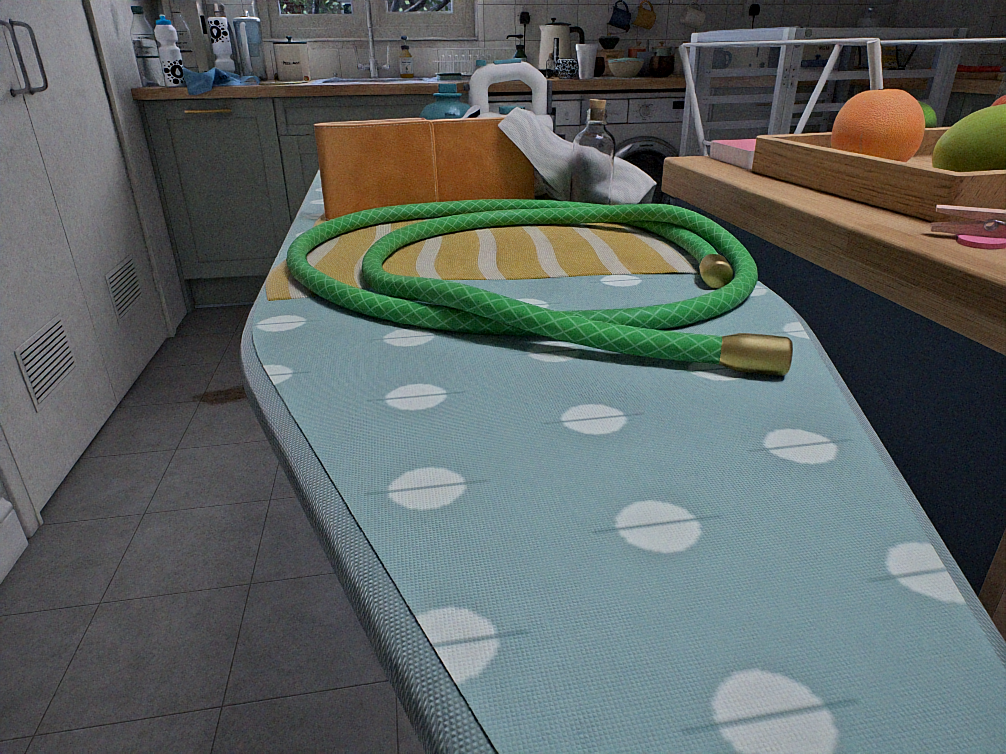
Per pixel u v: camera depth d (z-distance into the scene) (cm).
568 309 40.6
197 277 284.3
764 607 18.8
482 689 16.5
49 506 166.8
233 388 224.5
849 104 60.1
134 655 125.2
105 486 174.3
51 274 178.5
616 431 27.6
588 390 30.9
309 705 115.2
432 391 31.0
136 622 132.4
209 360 245.2
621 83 276.6
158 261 256.3
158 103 253.8
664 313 36.6
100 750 108.1
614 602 19.0
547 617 18.6
